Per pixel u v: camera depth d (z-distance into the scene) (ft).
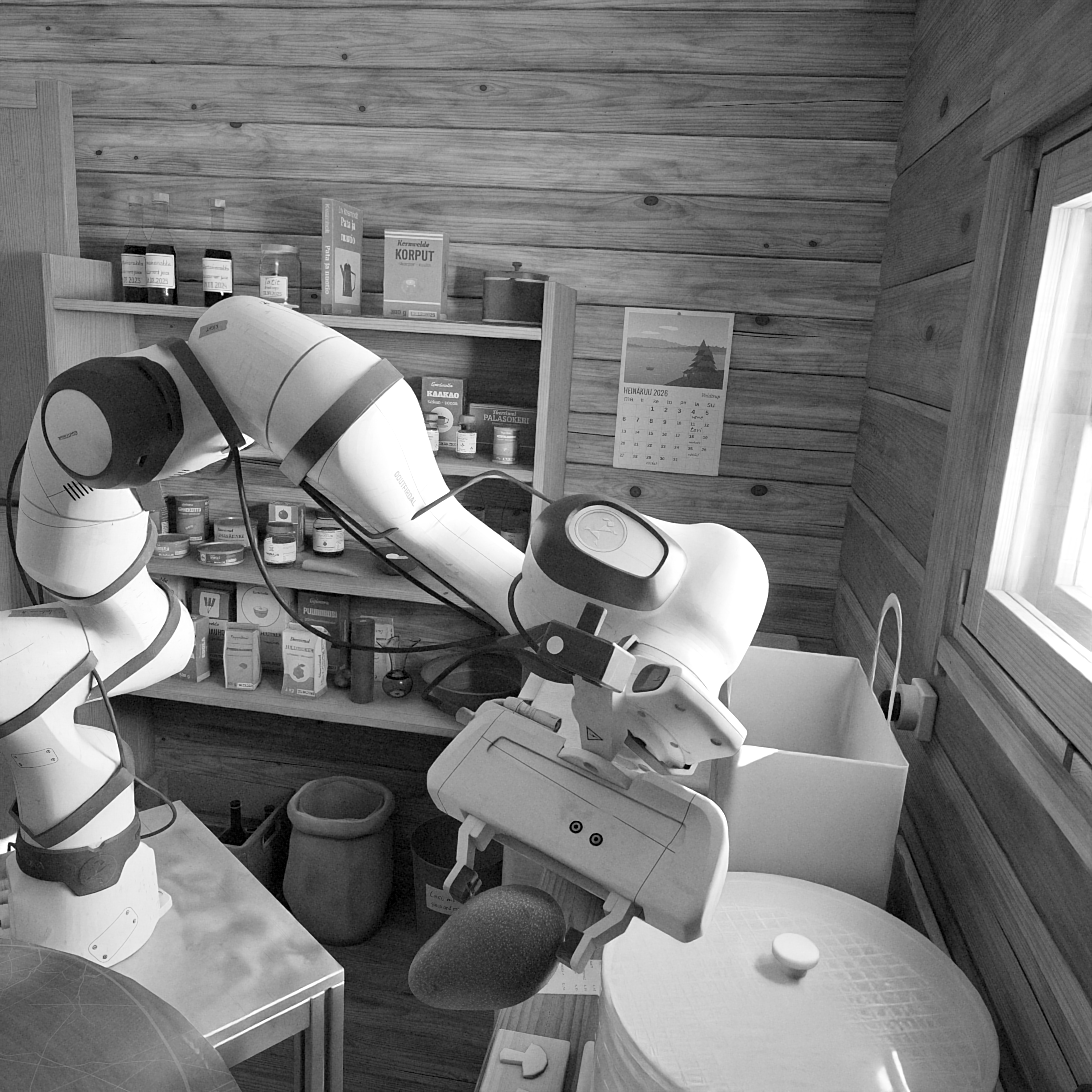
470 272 6.880
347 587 6.505
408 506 2.402
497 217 6.760
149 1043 0.810
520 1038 3.197
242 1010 3.002
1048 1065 2.556
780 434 6.745
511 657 7.345
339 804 7.870
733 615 2.079
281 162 6.947
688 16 6.258
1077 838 2.402
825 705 4.161
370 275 7.015
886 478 5.494
